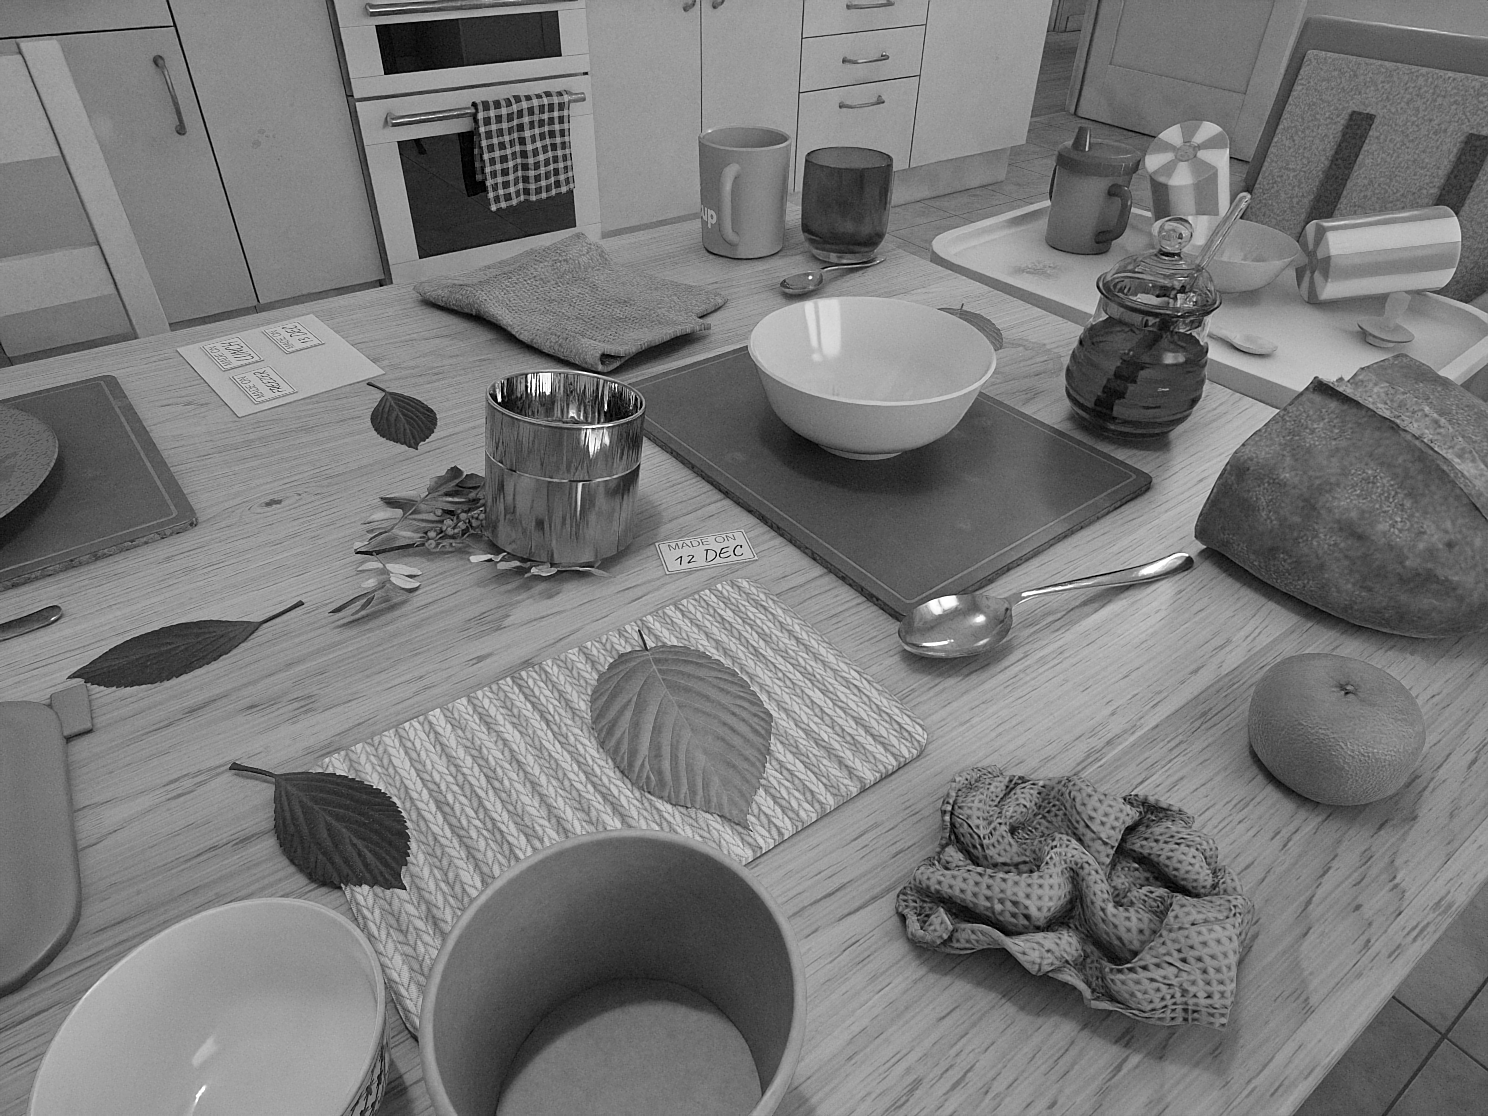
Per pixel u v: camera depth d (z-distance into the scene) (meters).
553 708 0.417
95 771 0.390
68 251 1.007
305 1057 0.295
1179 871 0.343
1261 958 0.336
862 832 0.374
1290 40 3.664
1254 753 0.411
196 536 0.517
